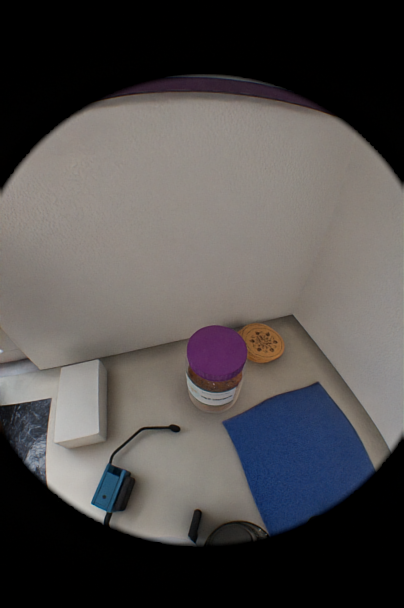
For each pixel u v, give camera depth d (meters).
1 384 0.423
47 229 0.273
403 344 0.302
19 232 0.261
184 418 0.394
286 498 0.291
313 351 0.506
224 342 0.341
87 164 0.236
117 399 0.418
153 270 0.373
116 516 0.270
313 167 0.319
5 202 0.226
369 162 0.284
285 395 0.421
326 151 0.303
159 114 0.221
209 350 0.329
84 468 0.321
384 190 0.277
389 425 0.335
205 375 0.308
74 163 0.230
